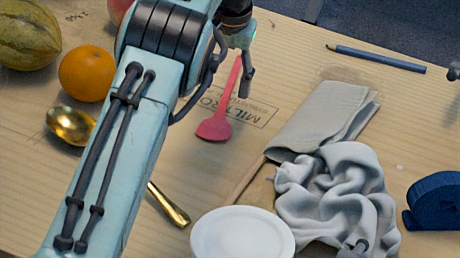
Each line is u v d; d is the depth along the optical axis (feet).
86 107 3.382
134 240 2.825
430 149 3.439
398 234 2.887
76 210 1.790
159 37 2.009
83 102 3.407
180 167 3.156
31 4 3.388
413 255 2.931
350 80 3.784
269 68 3.782
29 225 2.824
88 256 1.775
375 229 2.878
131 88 1.958
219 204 3.018
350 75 3.817
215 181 3.116
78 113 3.253
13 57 3.348
